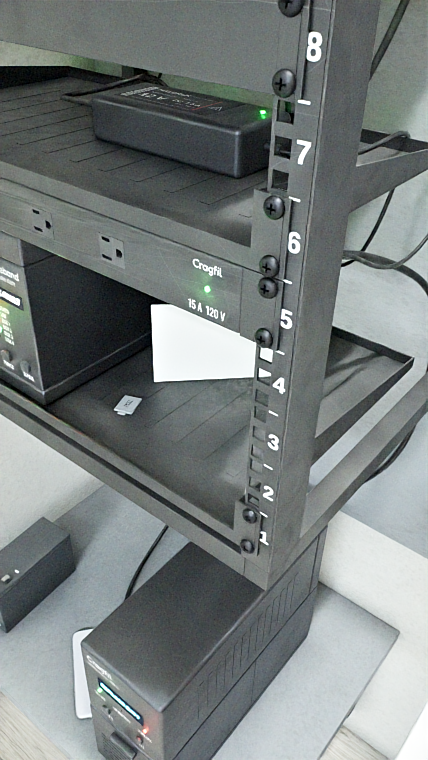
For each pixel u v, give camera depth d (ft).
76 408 1.977
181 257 1.253
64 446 1.947
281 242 1.085
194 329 1.991
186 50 1.034
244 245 1.140
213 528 1.614
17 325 1.841
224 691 2.605
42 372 1.890
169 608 2.482
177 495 1.652
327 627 3.403
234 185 1.477
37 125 1.840
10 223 1.577
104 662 2.301
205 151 1.516
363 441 1.962
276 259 1.107
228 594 2.539
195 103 1.601
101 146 1.696
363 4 0.914
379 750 4.033
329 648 3.305
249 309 1.201
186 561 2.663
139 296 2.099
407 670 3.507
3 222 1.595
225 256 1.179
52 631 3.346
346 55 0.931
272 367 1.241
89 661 2.379
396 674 3.583
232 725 2.887
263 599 2.541
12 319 1.844
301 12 0.889
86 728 2.954
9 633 3.331
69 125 1.853
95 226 1.376
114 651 2.333
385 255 2.402
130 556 3.746
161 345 2.012
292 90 0.942
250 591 2.553
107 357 2.094
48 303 1.805
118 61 1.133
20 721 4.138
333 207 1.081
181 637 2.384
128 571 3.661
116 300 2.020
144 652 2.332
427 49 1.995
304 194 1.024
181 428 1.912
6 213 1.569
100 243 1.390
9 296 1.792
